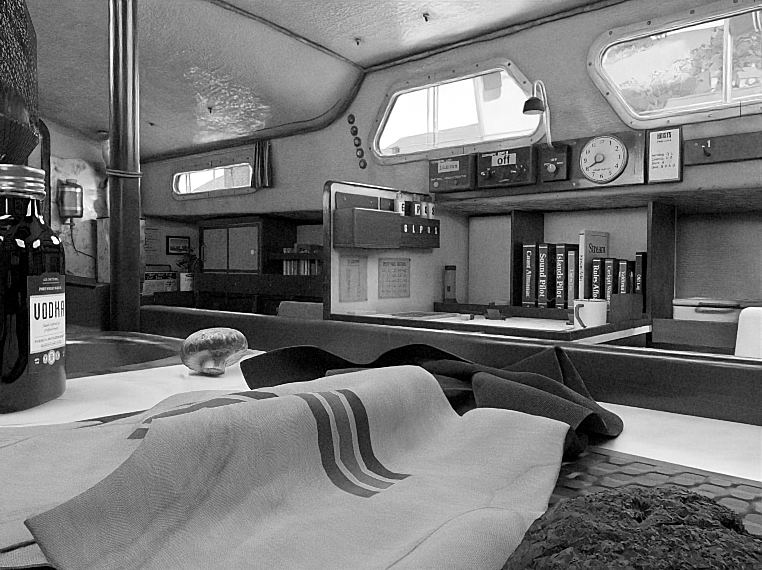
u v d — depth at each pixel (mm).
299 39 2170
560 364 396
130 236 765
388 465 229
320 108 2418
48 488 209
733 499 209
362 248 1938
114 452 247
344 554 164
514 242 2046
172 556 157
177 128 2865
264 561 159
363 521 182
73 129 3126
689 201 1824
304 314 2574
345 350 525
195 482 173
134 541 156
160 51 2184
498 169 1946
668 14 1607
